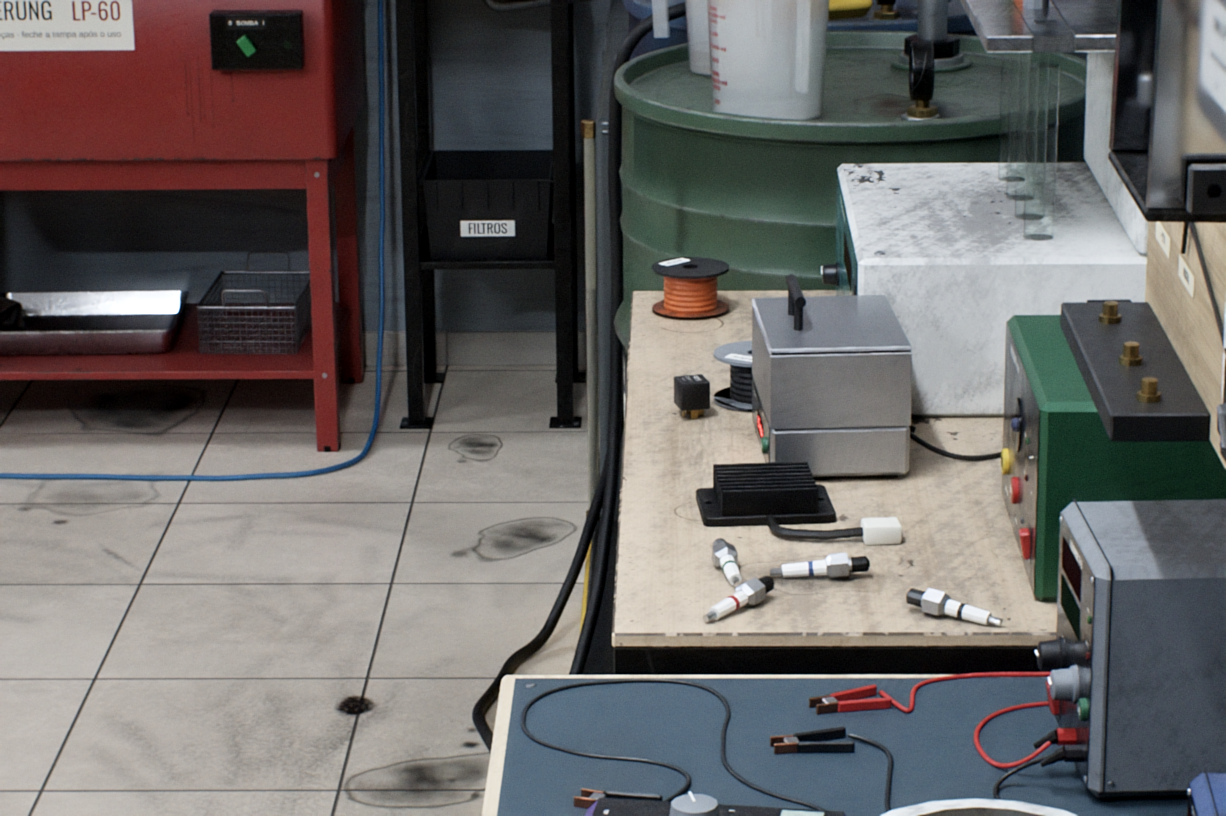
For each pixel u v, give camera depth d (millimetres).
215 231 6193
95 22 5478
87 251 6211
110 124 5532
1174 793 2033
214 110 5521
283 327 5961
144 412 5969
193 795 4263
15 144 5546
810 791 2059
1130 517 2077
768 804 2040
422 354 5833
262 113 5520
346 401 6030
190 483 5558
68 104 5523
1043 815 1475
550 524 5325
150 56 5495
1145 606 1990
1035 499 2376
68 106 5524
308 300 5931
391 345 6248
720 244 3535
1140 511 2089
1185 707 2011
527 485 5527
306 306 6024
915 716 2179
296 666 4712
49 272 6225
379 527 5319
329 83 5505
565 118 5689
